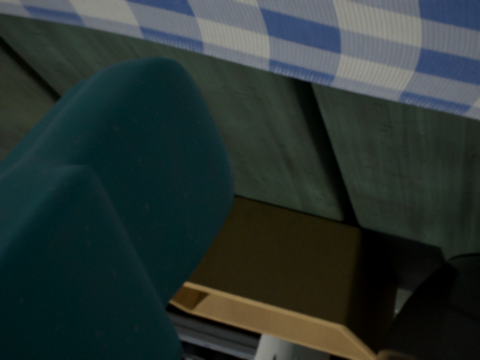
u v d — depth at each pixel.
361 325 0.753
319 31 0.390
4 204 0.104
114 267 0.106
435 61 0.384
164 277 0.120
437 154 0.501
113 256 0.106
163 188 0.122
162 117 0.124
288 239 0.721
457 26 0.350
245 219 0.730
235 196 0.737
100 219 0.105
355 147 0.531
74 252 0.101
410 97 0.430
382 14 0.359
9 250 0.096
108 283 0.105
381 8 0.354
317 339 0.912
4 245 0.097
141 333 0.108
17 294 0.095
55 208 0.101
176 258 0.122
